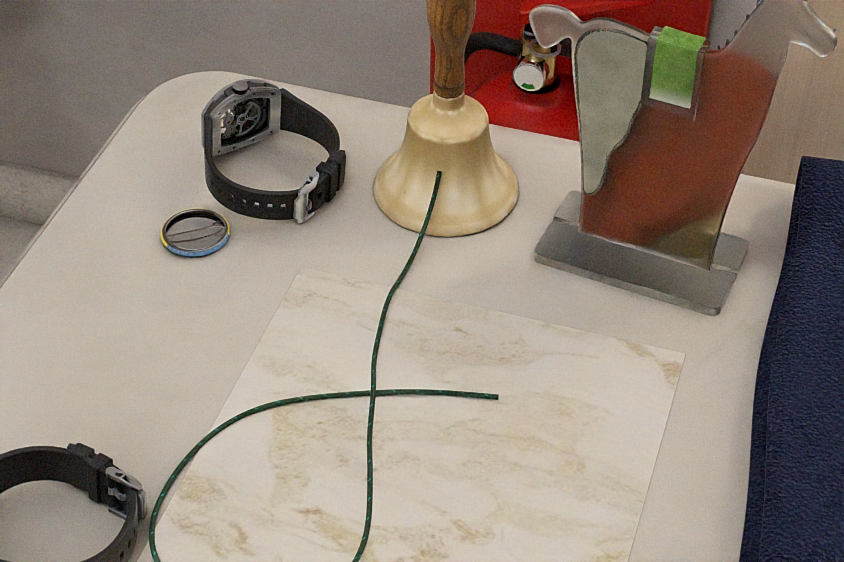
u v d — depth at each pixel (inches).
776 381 30.41
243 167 36.45
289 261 34.04
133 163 36.85
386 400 31.09
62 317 32.99
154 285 33.58
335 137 35.61
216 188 34.77
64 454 28.86
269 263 33.99
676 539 28.69
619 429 30.58
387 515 29.01
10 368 31.97
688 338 32.43
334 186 35.19
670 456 30.12
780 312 32.12
